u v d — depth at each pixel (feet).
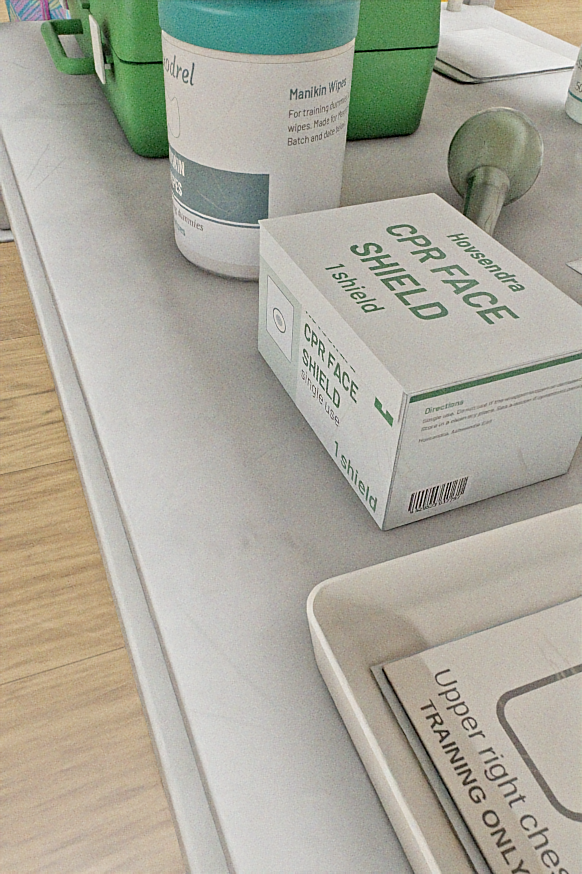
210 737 0.758
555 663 0.811
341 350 0.943
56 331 1.374
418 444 0.881
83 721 1.519
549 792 0.709
